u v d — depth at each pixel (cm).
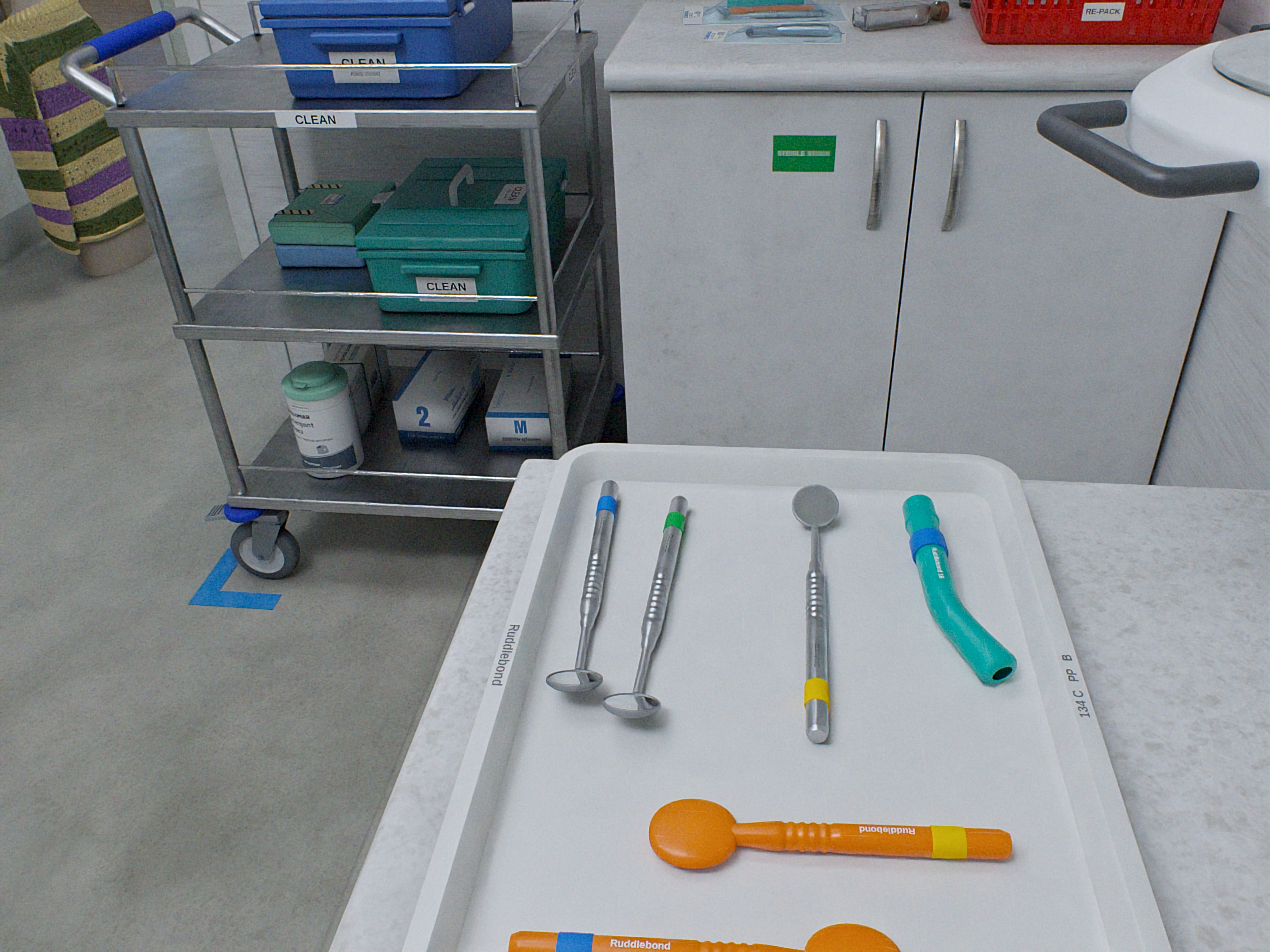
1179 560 52.0
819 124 141.7
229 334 158.7
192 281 306.7
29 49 274.3
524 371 195.6
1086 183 141.6
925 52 139.3
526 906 37.1
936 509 55.5
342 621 182.2
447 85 138.6
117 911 137.2
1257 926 36.0
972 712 43.8
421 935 34.4
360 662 173.7
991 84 134.3
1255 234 135.3
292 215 173.5
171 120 140.6
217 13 186.3
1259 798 40.3
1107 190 141.8
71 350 272.4
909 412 164.9
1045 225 145.6
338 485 178.7
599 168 182.7
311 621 182.5
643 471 58.1
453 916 35.8
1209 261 145.5
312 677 171.3
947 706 44.2
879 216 147.8
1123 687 45.2
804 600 50.0
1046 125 35.9
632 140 146.2
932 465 56.1
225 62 161.8
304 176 201.6
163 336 277.3
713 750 42.7
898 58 137.1
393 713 164.1
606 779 41.6
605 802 40.7
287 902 137.4
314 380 171.6
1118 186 141.3
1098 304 151.0
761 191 147.9
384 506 173.9
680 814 39.0
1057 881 37.2
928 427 165.9
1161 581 50.8
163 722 164.3
